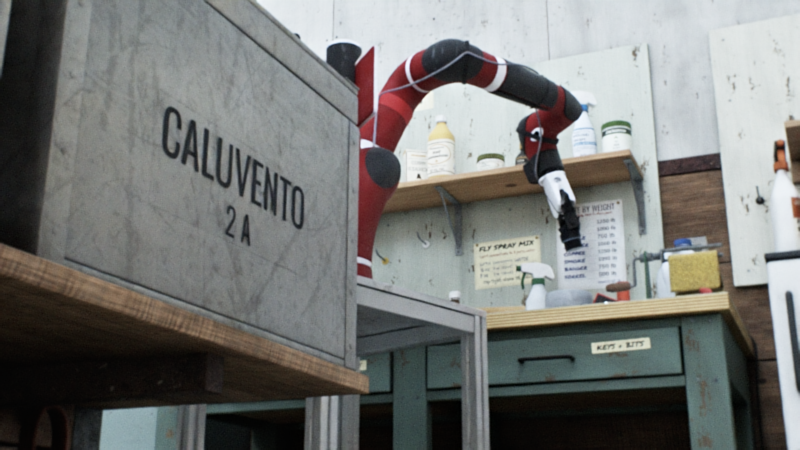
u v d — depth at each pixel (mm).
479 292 3062
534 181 2730
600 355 2279
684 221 2895
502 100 3221
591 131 2935
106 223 883
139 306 893
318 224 1247
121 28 937
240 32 1134
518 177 2947
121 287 874
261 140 1146
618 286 2356
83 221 856
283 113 1201
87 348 1021
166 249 957
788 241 2328
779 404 2654
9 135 856
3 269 750
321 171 1273
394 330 2232
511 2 3336
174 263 966
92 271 859
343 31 3580
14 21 895
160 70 985
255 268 1099
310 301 1204
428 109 3322
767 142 2845
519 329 2388
